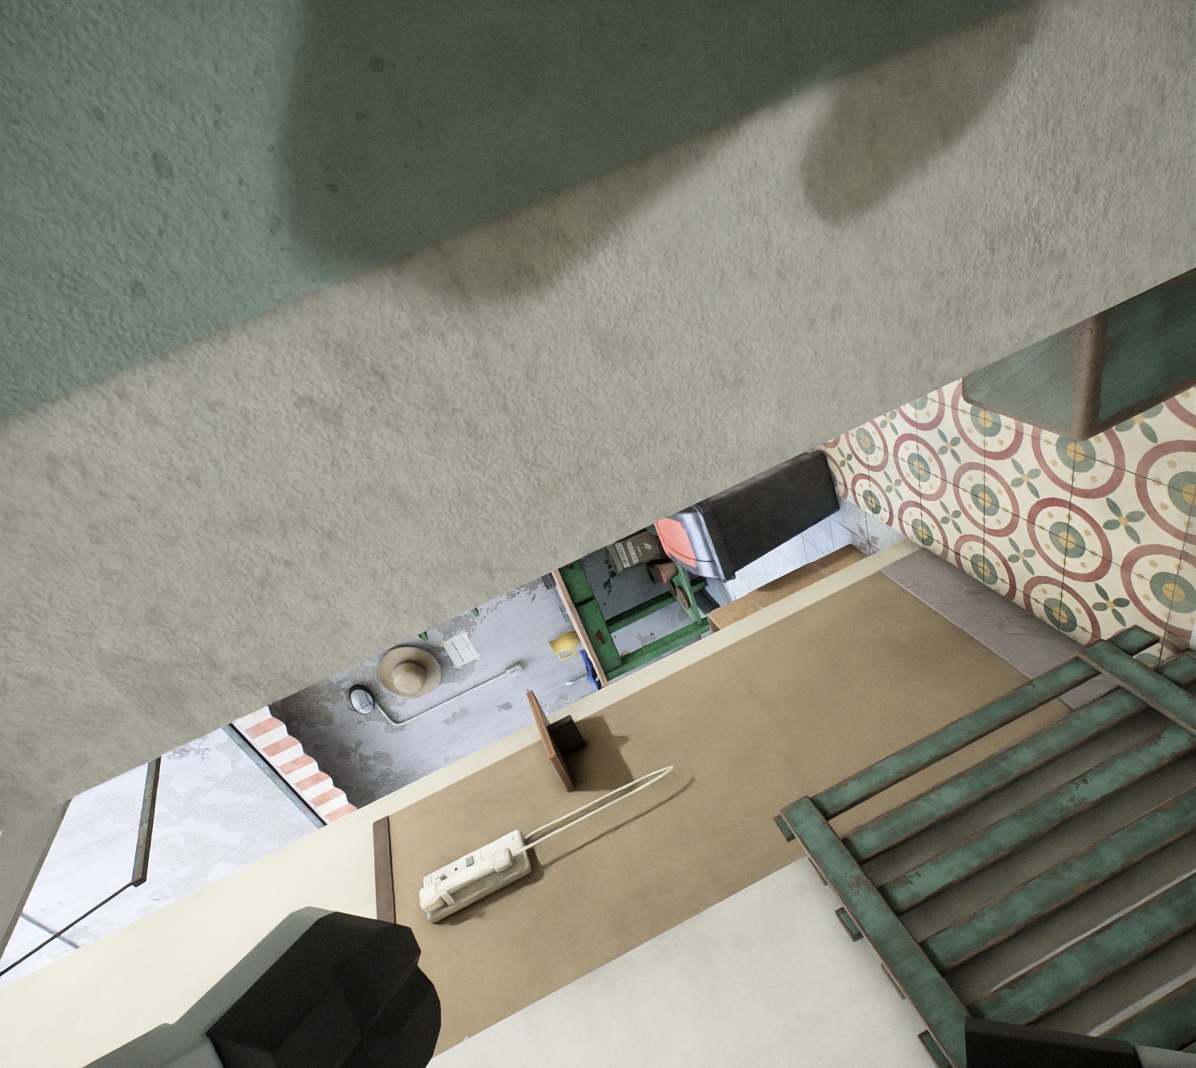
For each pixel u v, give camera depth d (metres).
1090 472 1.178
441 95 0.094
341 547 0.122
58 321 0.092
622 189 0.109
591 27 0.096
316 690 3.751
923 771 1.277
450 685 4.023
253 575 0.119
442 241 0.104
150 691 0.123
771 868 1.222
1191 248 0.152
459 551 0.129
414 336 0.109
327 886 1.501
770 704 1.514
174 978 1.436
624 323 0.119
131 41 0.082
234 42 0.085
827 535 2.268
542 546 0.135
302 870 1.560
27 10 0.078
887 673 1.482
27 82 0.080
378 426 0.114
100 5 0.079
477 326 0.111
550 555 0.136
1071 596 1.351
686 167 0.110
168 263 0.093
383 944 0.070
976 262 0.136
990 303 0.142
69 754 0.124
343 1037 0.065
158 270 0.093
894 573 1.715
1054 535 1.321
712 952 1.002
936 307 0.138
